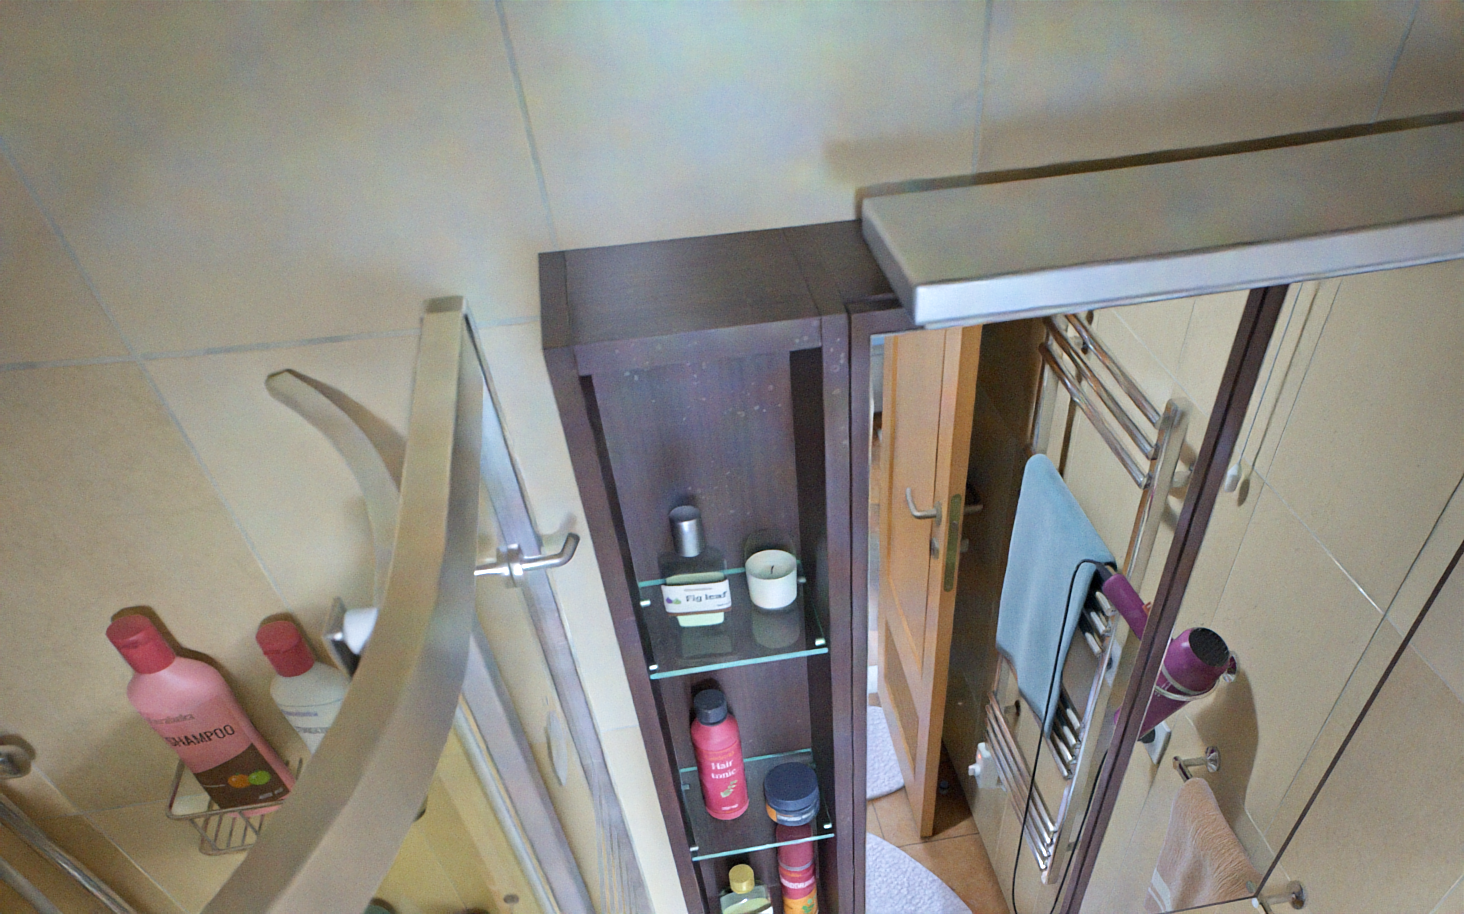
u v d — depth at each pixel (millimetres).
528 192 612
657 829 1133
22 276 600
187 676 768
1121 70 626
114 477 700
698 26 566
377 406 695
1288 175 587
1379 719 1112
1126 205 569
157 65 539
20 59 529
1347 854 1214
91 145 559
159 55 536
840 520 683
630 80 579
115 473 698
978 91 619
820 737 960
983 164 650
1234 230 541
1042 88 624
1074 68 619
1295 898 1325
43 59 530
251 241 605
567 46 562
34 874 993
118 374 649
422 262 630
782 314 572
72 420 666
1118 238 540
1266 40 631
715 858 1186
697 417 740
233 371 660
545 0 546
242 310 633
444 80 563
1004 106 627
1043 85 623
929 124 626
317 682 796
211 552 757
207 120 559
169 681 762
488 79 567
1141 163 670
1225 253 532
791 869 1126
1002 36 599
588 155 603
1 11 515
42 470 688
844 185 643
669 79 582
